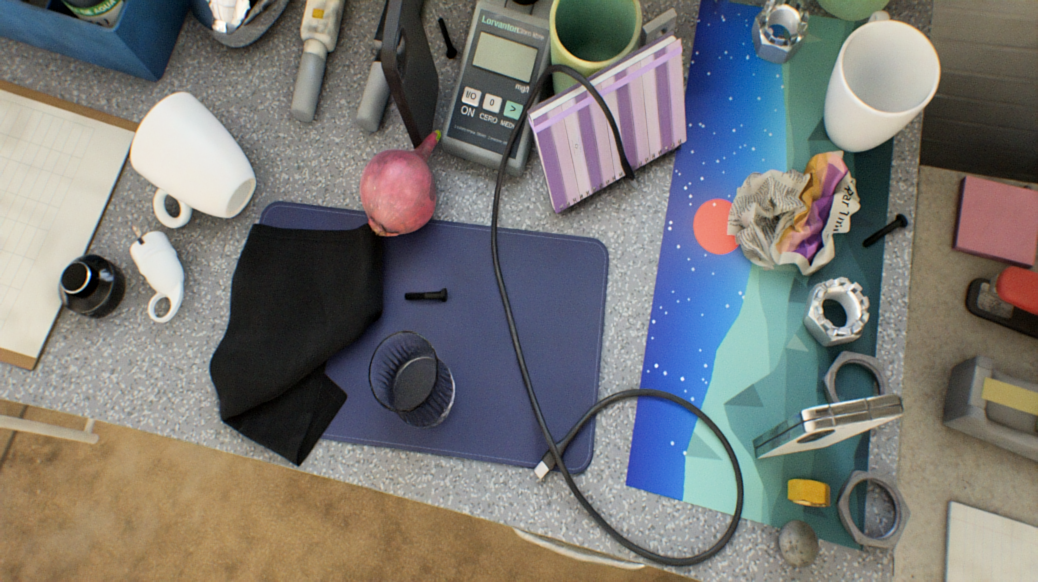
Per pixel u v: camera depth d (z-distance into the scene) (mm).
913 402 803
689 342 681
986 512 767
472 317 698
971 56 957
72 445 1620
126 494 1586
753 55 752
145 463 1600
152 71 773
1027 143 1088
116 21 717
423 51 694
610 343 686
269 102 773
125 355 711
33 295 728
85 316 716
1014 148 1103
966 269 837
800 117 731
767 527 637
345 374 691
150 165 685
